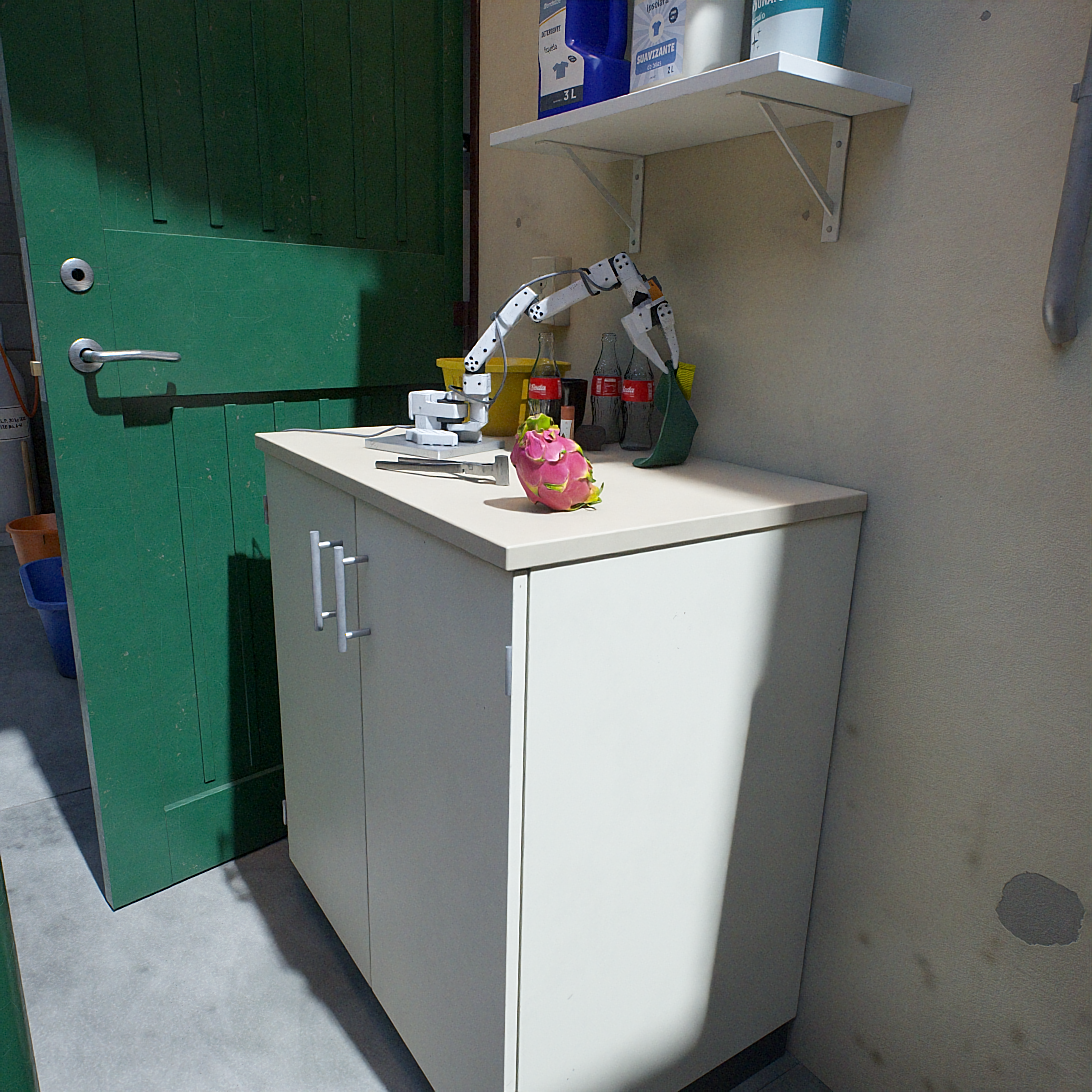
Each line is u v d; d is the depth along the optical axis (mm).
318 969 1460
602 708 911
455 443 1252
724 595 976
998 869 1003
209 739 1649
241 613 1639
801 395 1147
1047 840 950
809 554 1046
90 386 1359
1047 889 957
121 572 1455
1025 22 859
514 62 1583
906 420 1025
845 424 1096
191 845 1657
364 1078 1257
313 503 1248
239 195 1473
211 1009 1371
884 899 1143
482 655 877
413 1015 1184
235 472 1570
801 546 1033
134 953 1484
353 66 1560
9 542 3857
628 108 1031
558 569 831
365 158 1620
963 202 934
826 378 1110
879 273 1029
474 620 882
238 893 1641
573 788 915
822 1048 1270
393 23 1599
